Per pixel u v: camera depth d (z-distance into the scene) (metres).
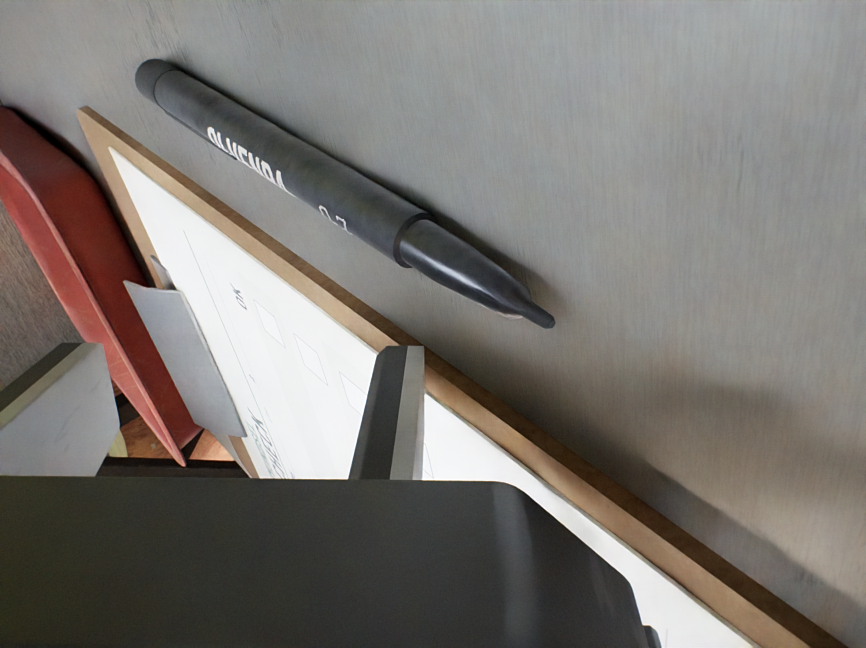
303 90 0.149
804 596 0.107
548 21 0.090
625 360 0.112
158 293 0.321
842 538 0.096
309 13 0.132
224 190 0.221
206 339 0.333
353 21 0.123
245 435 0.372
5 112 0.450
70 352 0.141
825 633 0.107
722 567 0.117
